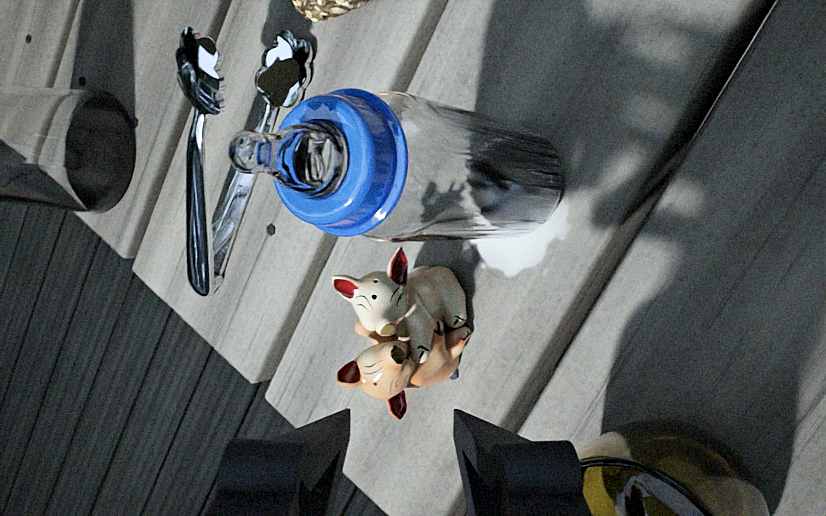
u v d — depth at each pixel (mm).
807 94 296
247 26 456
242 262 464
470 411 382
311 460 200
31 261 1892
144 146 510
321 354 433
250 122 457
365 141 228
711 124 316
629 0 332
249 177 458
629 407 338
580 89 345
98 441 1767
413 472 401
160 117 501
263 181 452
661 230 328
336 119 233
